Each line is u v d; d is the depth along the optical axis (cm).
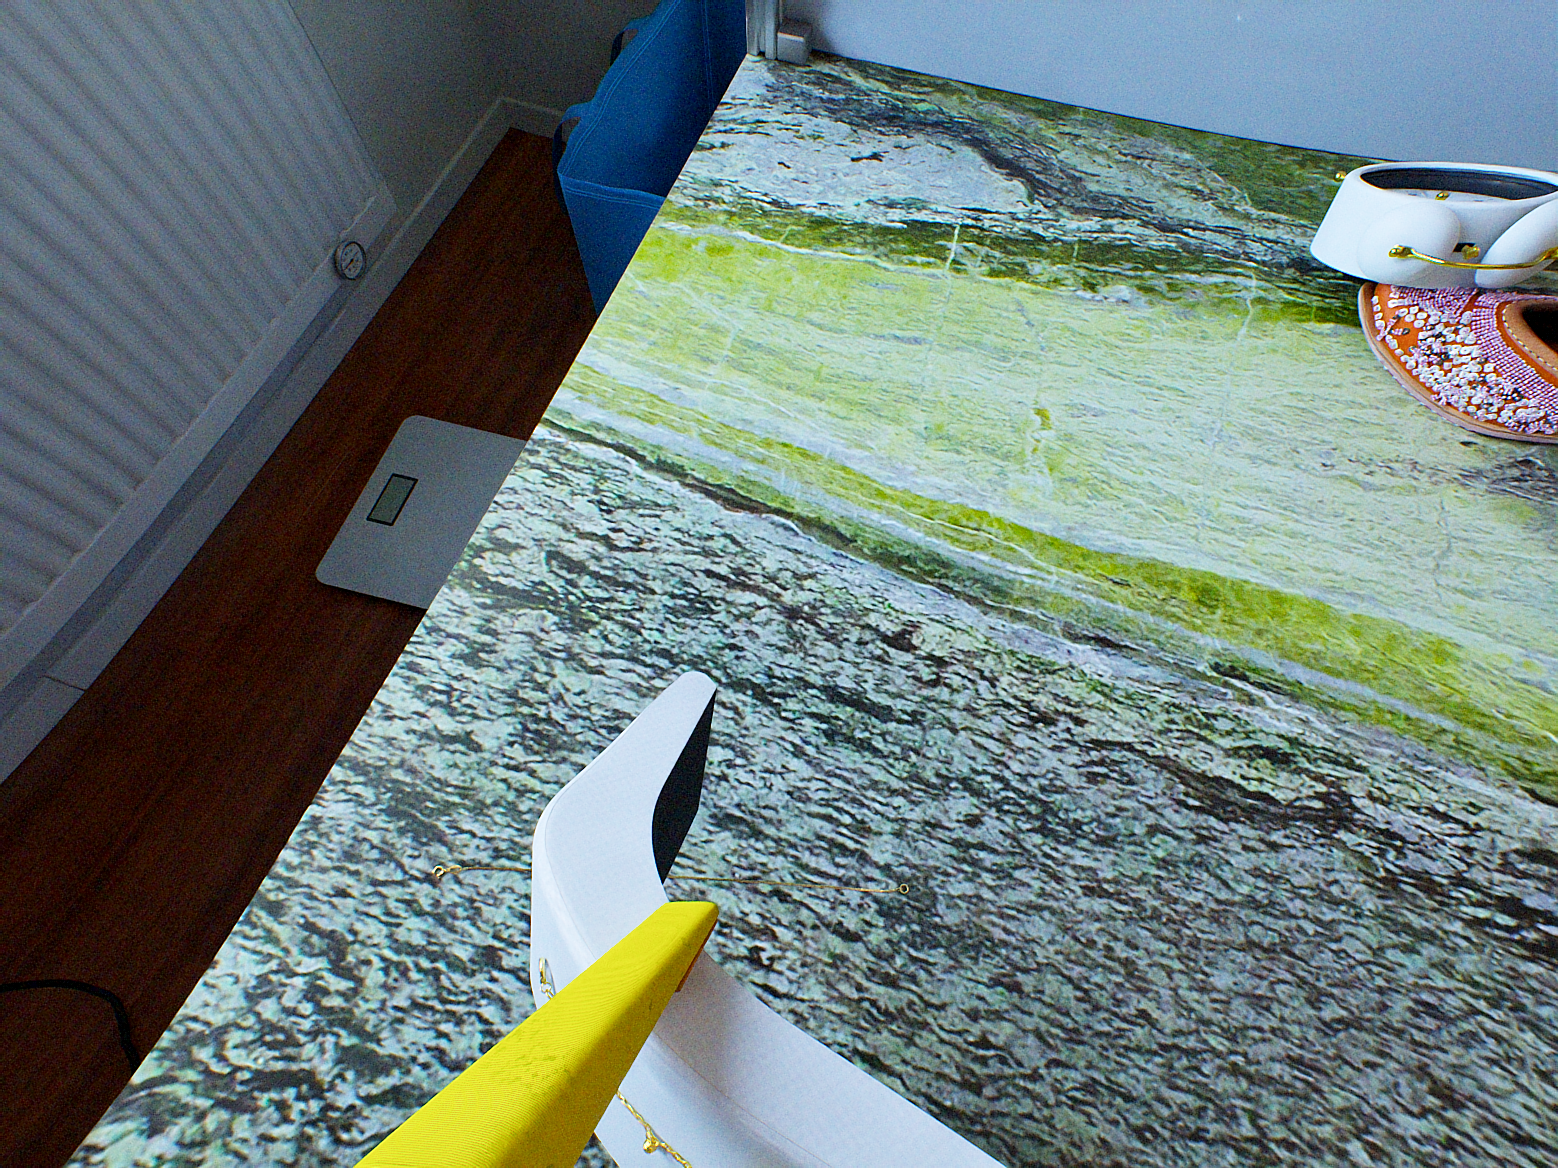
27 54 84.9
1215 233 54.4
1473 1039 36.1
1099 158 57.1
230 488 128.4
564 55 148.4
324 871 38.2
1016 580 44.3
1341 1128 34.7
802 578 44.3
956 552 45.0
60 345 92.1
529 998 36.1
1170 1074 35.2
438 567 123.4
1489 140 54.8
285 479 132.0
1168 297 52.2
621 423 48.2
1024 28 56.0
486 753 40.3
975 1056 35.4
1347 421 48.5
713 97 138.9
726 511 45.9
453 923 37.3
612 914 19.6
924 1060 35.3
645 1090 18.0
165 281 99.7
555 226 154.3
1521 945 37.6
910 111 58.9
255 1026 35.7
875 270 53.1
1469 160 55.8
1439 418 48.6
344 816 39.1
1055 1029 35.8
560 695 41.5
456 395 138.9
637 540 45.1
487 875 38.1
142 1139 34.4
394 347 142.7
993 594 44.0
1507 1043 36.1
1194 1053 35.5
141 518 105.3
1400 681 42.2
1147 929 37.4
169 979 103.6
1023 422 48.4
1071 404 49.0
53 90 86.6
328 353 138.1
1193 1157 34.1
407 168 143.9
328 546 127.3
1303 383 49.6
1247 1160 34.2
